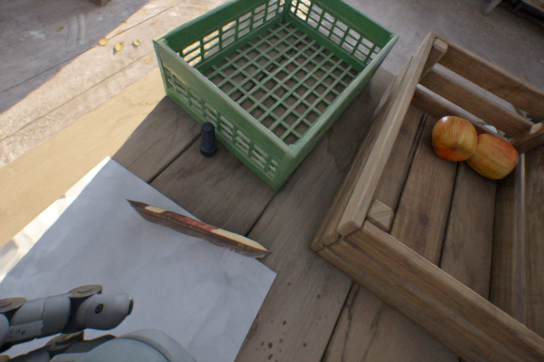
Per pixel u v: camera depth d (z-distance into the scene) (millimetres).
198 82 374
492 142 491
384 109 470
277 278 370
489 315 248
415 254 262
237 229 393
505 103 1935
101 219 362
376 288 357
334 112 391
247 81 539
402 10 2331
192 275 350
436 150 515
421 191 483
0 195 355
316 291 372
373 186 292
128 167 407
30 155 388
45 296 311
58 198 366
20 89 1227
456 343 336
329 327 353
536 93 460
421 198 475
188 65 375
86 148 409
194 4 1795
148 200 387
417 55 471
